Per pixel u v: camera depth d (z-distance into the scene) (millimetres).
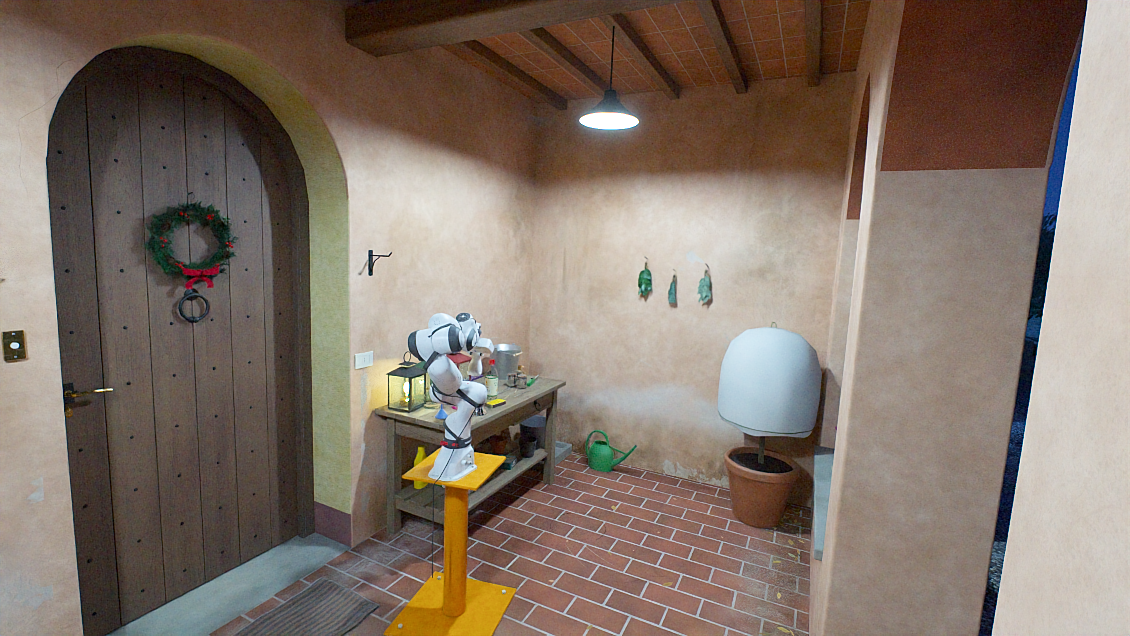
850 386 1551
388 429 2865
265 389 2610
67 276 1866
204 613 2230
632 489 3632
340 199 2584
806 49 2692
